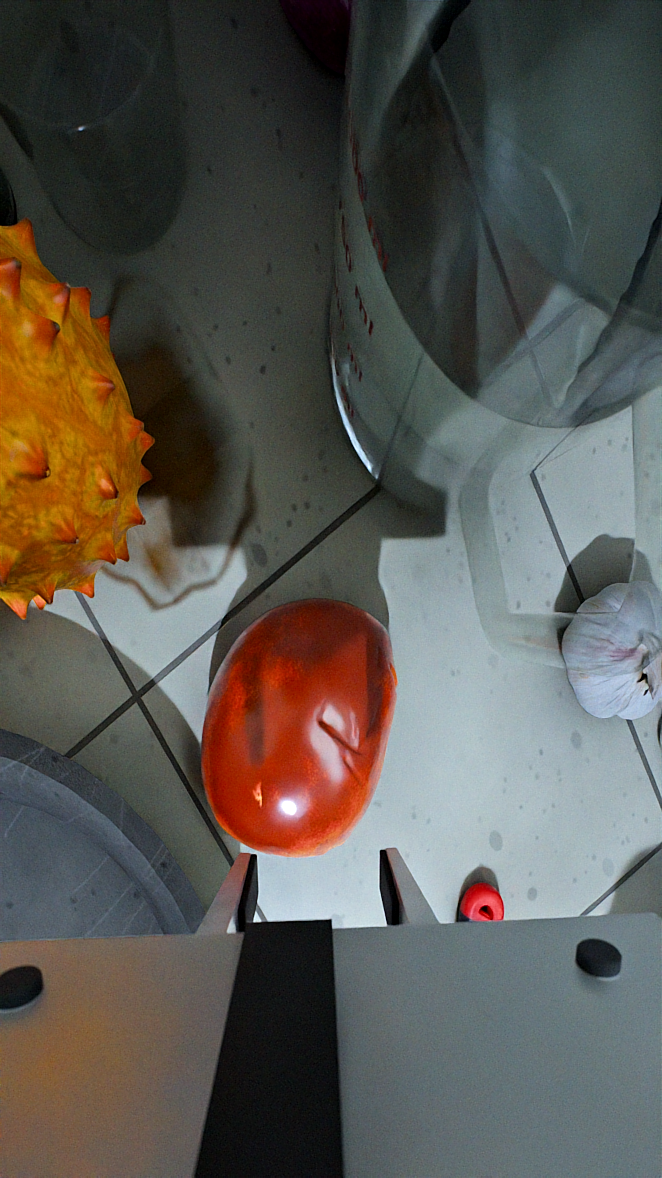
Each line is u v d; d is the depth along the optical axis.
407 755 0.277
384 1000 0.073
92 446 0.164
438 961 0.080
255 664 0.219
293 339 0.244
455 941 0.085
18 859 0.237
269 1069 0.060
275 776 0.214
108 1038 0.066
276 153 0.234
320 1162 0.050
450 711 0.277
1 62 0.217
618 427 0.269
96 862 0.242
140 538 0.246
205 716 0.231
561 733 0.287
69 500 0.162
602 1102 0.058
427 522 0.263
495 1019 0.069
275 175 0.235
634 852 0.302
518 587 0.273
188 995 0.074
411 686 0.273
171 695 0.258
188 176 0.230
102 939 0.085
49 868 0.239
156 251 0.232
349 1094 0.059
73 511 0.165
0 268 0.133
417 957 0.081
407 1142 0.054
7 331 0.137
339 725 0.218
